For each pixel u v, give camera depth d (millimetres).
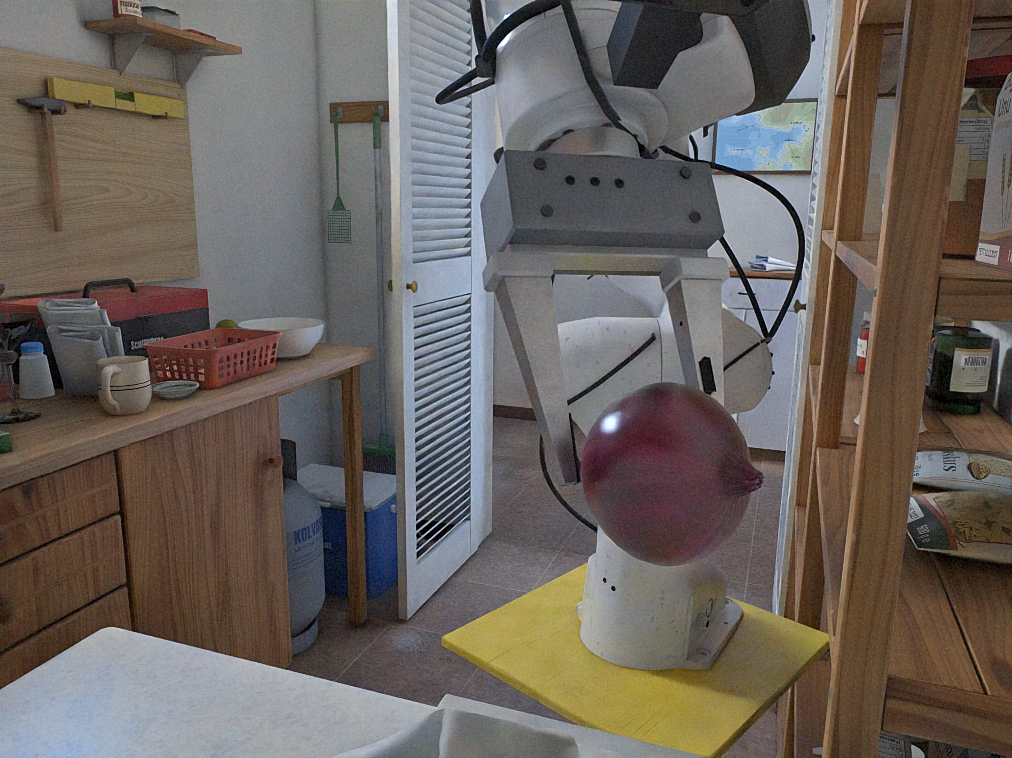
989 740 535
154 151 2055
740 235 4012
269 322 2093
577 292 4368
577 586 1059
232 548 1711
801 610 1196
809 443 1792
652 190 382
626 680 849
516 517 3166
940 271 530
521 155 367
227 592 1708
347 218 2748
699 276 391
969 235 665
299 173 2685
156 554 1499
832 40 1665
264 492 1802
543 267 366
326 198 2817
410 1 2069
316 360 1981
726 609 985
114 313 1713
